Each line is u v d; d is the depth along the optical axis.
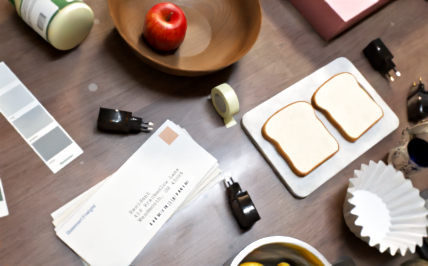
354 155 0.733
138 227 0.607
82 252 0.577
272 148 0.703
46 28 0.636
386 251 0.686
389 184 0.699
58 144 0.636
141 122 0.645
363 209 0.707
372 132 0.761
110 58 0.716
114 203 0.613
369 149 0.758
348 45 0.847
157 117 0.691
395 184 0.687
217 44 0.760
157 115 0.693
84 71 0.695
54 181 0.614
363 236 0.649
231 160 0.690
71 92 0.676
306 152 0.699
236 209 0.636
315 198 0.696
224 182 0.672
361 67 0.831
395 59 0.860
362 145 0.745
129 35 0.712
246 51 0.685
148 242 0.609
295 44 0.818
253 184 0.681
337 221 0.688
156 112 0.695
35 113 0.648
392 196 0.701
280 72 0.783
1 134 0.624
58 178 0.617
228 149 0.696
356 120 0.748
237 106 0.682
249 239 0.644
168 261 0.605
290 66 0.794
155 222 0.615
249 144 0.709
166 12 0.696
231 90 0.679
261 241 0.543
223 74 0.753
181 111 0.705
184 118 0.701
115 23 0.651
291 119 0.718
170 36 0.686
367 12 0.865
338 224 0.686
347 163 0.723
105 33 0.733
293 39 0.822
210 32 0.775
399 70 0.850
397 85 0.833
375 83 0.823
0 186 0.594
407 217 0.678
